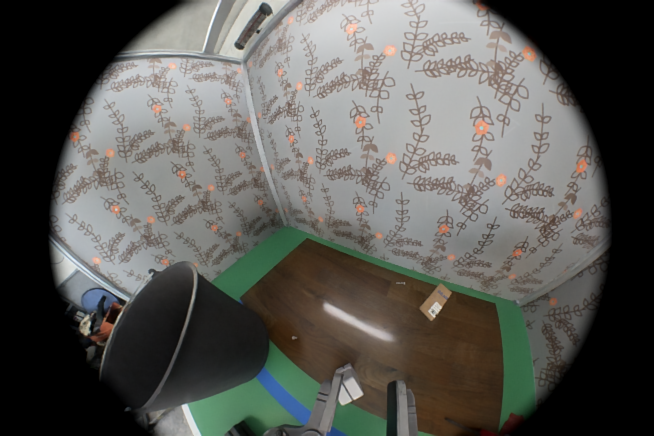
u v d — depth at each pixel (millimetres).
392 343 201
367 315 276
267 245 577
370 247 436
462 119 95
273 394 110
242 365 111
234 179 391
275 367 168
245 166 409
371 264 424
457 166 150
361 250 476
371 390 117
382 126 188
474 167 128
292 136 319
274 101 252
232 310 170
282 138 343
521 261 106
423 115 132
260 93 244
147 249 157
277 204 608
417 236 297
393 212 303
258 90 237
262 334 214
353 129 224
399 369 144
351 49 88
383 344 204
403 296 302
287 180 471
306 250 522
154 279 109
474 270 219
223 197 376
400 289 323
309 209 506
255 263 477
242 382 101
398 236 336
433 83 81
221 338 104
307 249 527
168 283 137
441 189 196
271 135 357
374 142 221
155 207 169
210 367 61
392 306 284
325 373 161
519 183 74
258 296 343
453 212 202
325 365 177
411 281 337
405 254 357
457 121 102
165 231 210
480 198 146
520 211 88
